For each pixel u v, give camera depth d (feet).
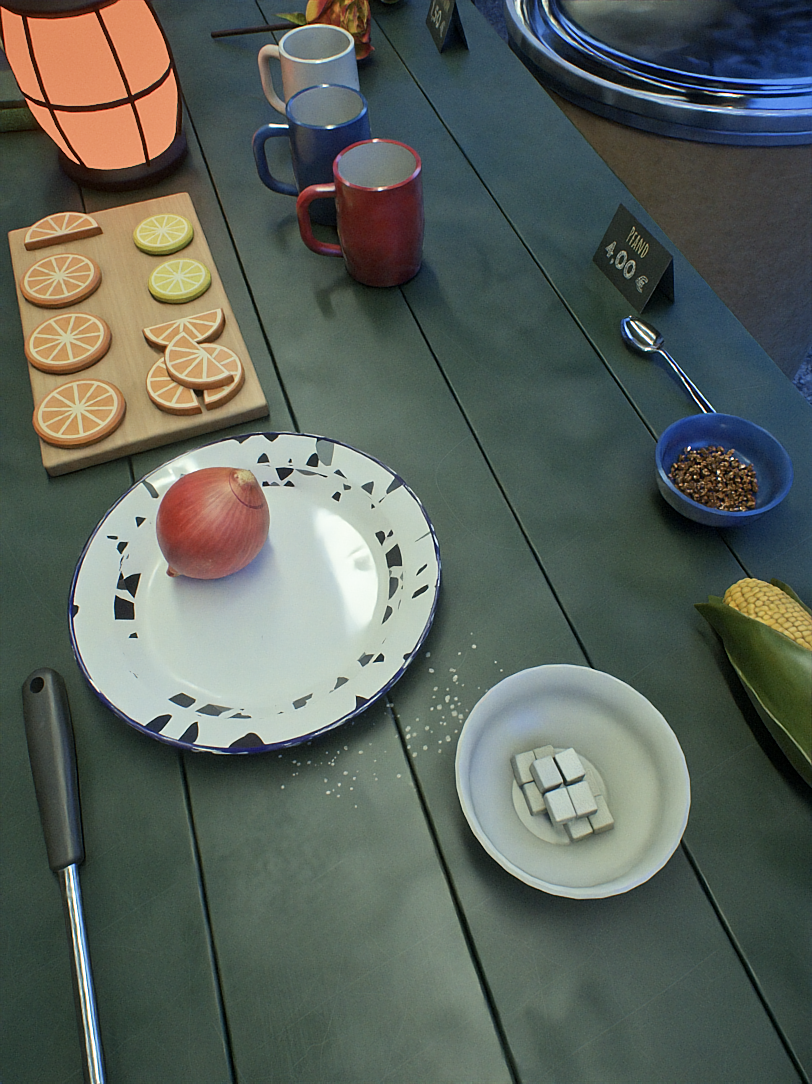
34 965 1.316
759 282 3.282
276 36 3.097
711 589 1.677
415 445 1.921
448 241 2.364
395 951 1.312
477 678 1.576
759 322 3.485
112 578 1.666
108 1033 1.260
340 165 2.082
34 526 1.814
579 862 1.339
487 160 2.592
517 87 2.839
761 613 1.455
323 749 1.504
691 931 1.317
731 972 1.283
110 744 1.521
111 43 2.198
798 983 1.274
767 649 1.416
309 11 2.802
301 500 1.831
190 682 1.584
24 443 1.956
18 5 2.109
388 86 2.870
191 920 1.345
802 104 2.748
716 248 3.138
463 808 1.275
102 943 1.330
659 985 1.275
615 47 2.955
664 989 1.272
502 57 2.960
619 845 1.347
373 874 1.378
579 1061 1.222
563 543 1.752
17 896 1.375
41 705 1.514
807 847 1.386
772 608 1.455
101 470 1.902
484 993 1.277
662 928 1.320
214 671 1.596
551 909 1.340
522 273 2.272
